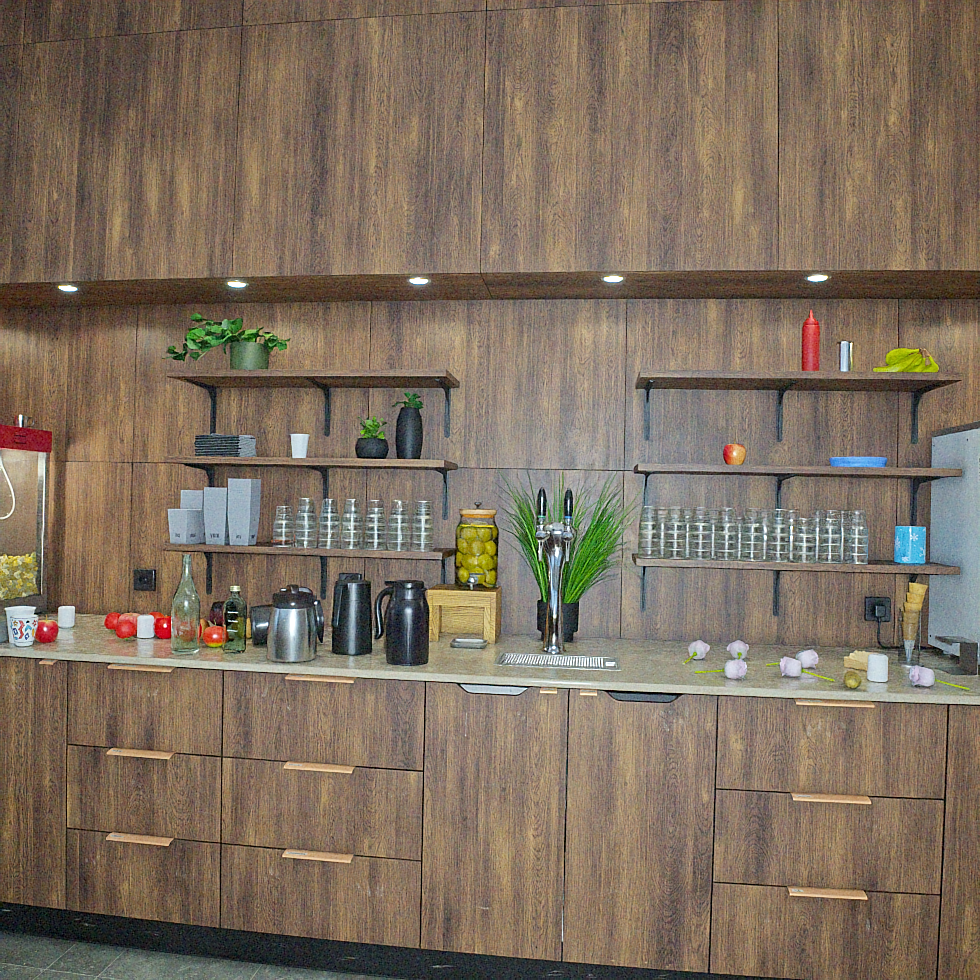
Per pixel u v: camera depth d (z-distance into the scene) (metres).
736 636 2.922
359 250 2.745
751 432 2.926
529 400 3.029
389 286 2.888
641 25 2.636
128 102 2.862
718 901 2.201
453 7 2.717
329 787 2.343
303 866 2.350
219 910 2.381
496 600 2.819
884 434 2.867
